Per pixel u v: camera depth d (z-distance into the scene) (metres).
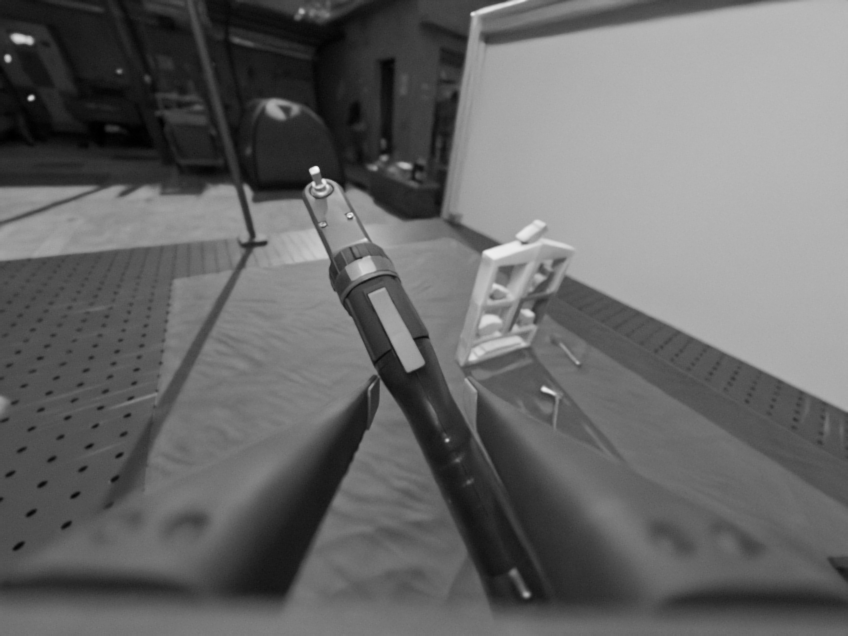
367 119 6.299
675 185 0.516
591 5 0.521
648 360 0.469
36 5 5.116
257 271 0.573
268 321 0.445
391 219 3.437
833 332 0.412
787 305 0.442
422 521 0.244
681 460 0.320
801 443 0.359
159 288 0.488
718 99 0.447
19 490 0.231
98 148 5.126
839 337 0.409
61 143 5.145
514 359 0.434
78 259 0.538
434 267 0.683
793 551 0.255
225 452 0.274
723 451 0.337
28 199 2.697
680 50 0.468
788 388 0.449
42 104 5.408
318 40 6.967
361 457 0.284
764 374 0.473
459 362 0.410
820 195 0.392
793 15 0.374
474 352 0.420
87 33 5.567
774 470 0.323
